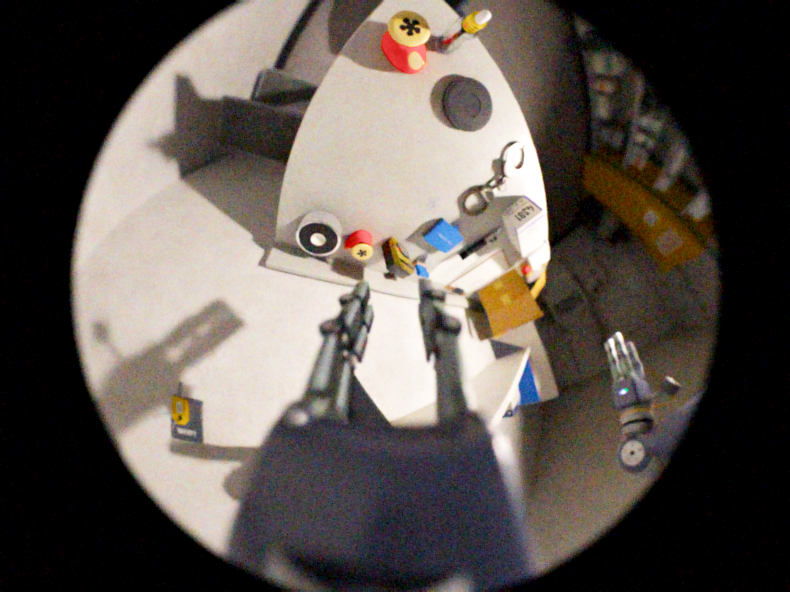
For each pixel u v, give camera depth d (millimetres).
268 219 335
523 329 849
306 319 287
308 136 140
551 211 1313
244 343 177
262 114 188
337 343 78
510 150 181
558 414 793
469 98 107
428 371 414
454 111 130
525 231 306
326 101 101
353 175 220
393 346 393
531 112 403
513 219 308
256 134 237
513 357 576
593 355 1002
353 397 234
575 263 1547
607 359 766
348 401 73
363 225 321
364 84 91
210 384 96
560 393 1149
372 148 185
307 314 295
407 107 131
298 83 199
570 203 1153
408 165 221
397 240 381
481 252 488
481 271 603
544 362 653
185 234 132
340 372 80
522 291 585
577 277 1364
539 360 687
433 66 70
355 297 113
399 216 318
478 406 220
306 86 225
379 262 443
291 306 279
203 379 91
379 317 421
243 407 118
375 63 64
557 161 703
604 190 514
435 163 221
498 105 111
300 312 286
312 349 262
